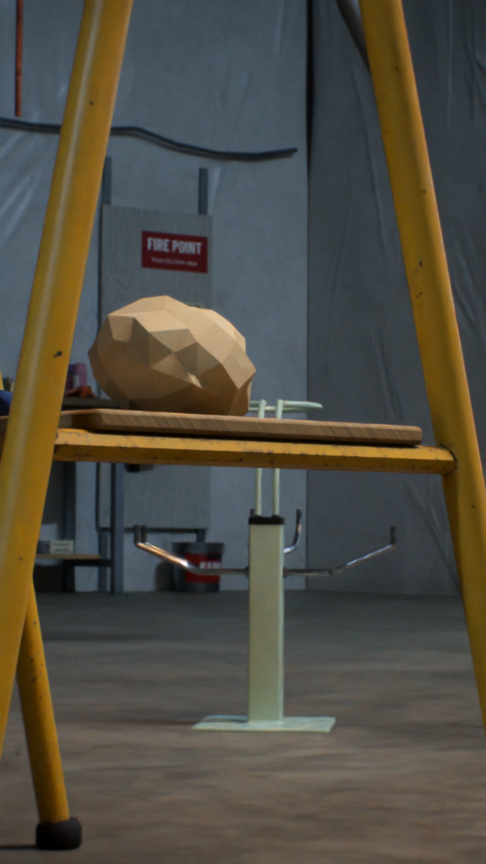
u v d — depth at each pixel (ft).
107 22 3.777
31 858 5.686
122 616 22.962
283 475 35.308
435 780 7.595
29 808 6.735
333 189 35.183
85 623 21.052
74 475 32.631
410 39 33.532
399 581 33.219
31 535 3.588
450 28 32.646
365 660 15.027
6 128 32.638
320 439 4.082
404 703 11.137
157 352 4.329
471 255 31.893
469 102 32.117
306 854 5.801
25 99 32.871
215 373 4.336
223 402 4.382
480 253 31.699
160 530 33.907
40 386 3.628
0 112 32.599
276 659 9.703
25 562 3.576
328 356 35.142
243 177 35.096
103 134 3.749
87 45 3.771
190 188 34.488
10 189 32.611
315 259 35.579
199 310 4.424
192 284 34.261
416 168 4.284
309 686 12.376
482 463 31.499
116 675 13.236
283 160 35.603
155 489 33.709
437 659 15.188
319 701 11.247
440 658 15.316
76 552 33.019
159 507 33.737
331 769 7.945
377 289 33.982
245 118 35.236
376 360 33.943
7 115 32.668
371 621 22.024
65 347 3.662
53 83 33.189
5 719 3.540
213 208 34.728
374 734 9.371
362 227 34.406
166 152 34.275
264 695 9.699
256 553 9.737
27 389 3.628
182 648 16.492
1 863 5.592
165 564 33.937
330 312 35.133
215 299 34.673
